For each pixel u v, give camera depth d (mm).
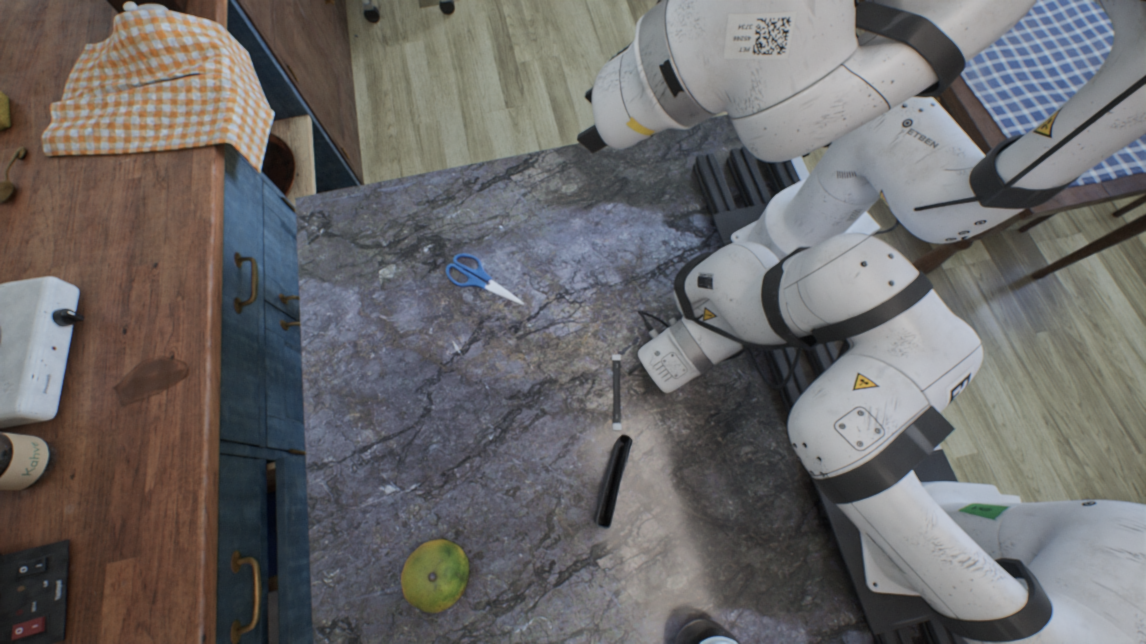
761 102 269
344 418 667
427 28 2159
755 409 663
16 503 652
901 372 354
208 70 891
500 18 2173
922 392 349
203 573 622
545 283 732
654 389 675
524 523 618
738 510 620
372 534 616
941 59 246
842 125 269
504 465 643
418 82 2052
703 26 259
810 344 471
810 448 361
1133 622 297
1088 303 1668
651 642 572
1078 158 328
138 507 648
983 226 409
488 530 616
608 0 2202
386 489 635
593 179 795
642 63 289
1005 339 1629
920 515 319
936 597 332
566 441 652
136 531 638
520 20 2167
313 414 670
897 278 361
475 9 2195
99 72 902
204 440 677
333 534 617
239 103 894
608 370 685
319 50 1687
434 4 2210
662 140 820
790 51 247
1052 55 1064
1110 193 943
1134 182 951
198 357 719
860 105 261
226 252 847
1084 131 311
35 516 646
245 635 693
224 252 842
